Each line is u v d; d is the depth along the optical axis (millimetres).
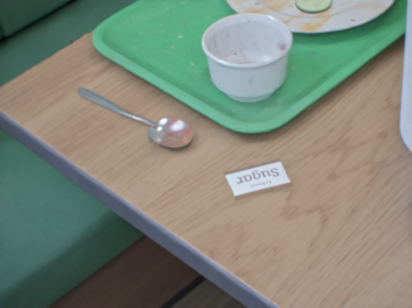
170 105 1130
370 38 1195
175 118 1112
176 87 1123
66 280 1415
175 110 1122
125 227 1461
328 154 1052
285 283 926
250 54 1159
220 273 947
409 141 1038
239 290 936
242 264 947
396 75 1144
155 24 1245
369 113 1097
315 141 1069
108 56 1177
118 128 1106
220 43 1137
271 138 1077
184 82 1154
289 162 1047
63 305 1520
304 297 912
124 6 1789
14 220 1406
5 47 1732
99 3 1805
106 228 1429
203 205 1009
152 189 1031
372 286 915
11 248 1371
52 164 1104
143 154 1072
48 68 1198
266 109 1109
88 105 1140
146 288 1668
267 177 1029
